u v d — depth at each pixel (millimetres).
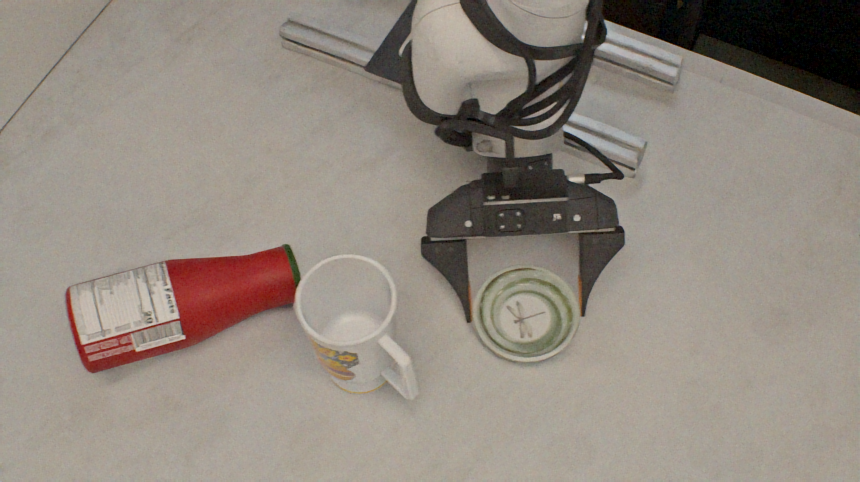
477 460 815
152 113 1021
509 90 773
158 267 836
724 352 855
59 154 999
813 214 925
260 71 1043
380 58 998
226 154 988
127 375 866
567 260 910
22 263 932
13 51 990
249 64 1049
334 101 1017
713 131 980
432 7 679
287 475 814
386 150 982
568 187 816
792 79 2053
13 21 972
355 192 958
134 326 808
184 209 956
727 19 2054
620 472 804
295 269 858
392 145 985
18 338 889
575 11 630
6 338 890
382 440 828
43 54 1038
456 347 870
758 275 893
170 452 828
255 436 833
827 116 989
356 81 1030
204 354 875
